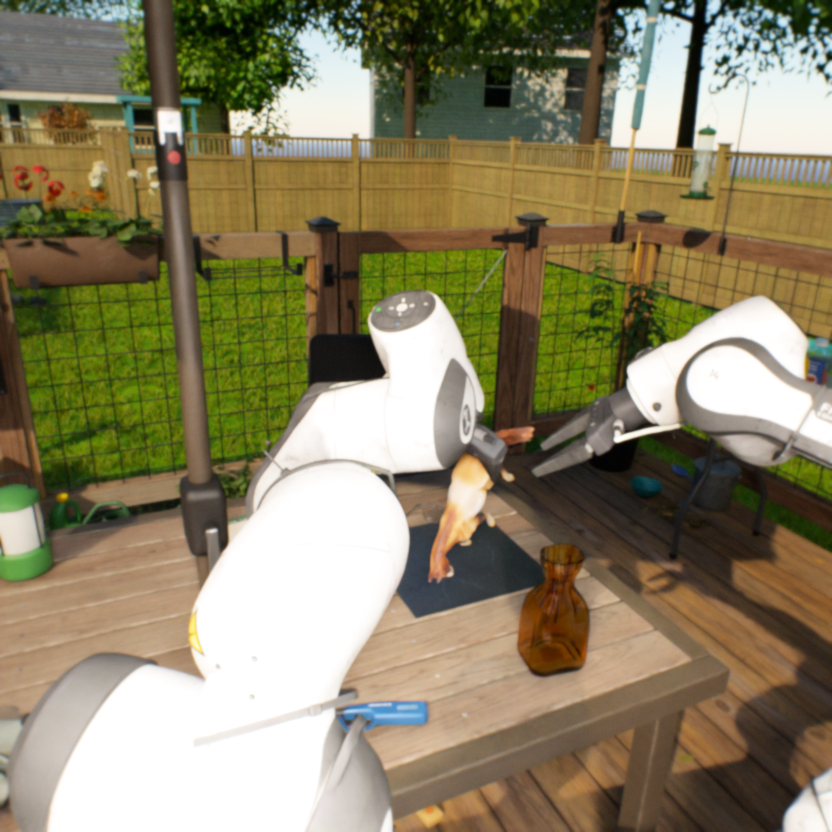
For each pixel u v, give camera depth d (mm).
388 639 1229
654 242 3619
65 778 374
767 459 762
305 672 394
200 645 402
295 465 557
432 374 692
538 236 3380
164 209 992
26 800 378
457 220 14867
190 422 1102
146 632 1230
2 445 2697
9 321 2582
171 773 371
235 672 393
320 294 3024
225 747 383
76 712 386
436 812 1740
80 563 1418
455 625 1269
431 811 1736
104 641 1205
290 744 389
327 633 399
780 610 2569
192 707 400
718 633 2439
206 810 365
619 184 10380
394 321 699
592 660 1193
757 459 764
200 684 423
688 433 3660
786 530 3105
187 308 1041
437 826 1736
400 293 732
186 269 1022
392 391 691
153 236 2497
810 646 2388
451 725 1053
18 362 2639
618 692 1124
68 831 374
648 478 3422
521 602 1337
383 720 1042
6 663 1150
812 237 7778
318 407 710
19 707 1064
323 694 409
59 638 1209
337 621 407
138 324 7579
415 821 1739
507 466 3638
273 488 522
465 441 709
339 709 1054
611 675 1161
